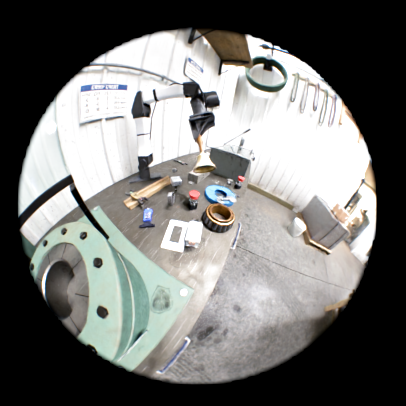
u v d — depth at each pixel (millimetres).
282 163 1784
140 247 275
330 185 1237
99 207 321
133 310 81
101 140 336
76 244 89
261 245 1301
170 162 811
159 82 362
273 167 1950
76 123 172
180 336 119
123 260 135
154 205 417
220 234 358
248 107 1460
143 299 123
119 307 59
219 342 422
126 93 268
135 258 226
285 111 1116
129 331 51
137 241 287
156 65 244
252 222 1633
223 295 800
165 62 256
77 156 259
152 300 161
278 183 2062
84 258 81
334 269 800
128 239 285
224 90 1002
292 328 361
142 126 357
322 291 583
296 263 1062
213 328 540
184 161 867
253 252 1208
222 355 303
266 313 609
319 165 1255
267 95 1092
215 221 344
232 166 649
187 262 269
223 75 742
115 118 329
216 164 697
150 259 256
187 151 1113
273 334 389
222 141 2026
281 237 1445
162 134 675
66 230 94
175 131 785
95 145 320
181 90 253
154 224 339
